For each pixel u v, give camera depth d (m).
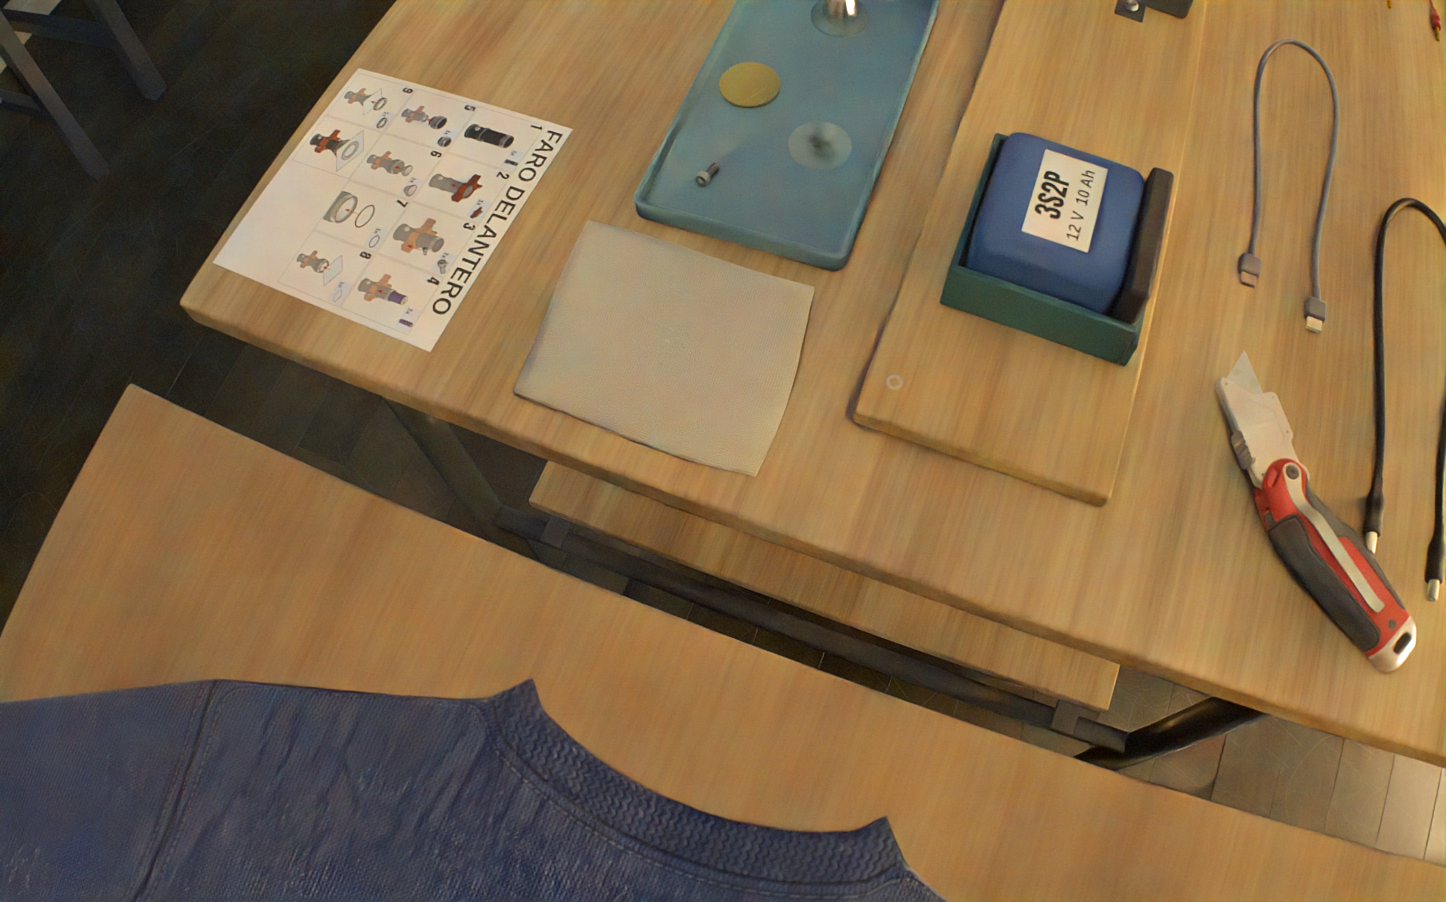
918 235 0.502
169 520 0.440
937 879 0.378
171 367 1.338
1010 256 0.432
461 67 0.555
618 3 0.574
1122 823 0.385
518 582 0.429
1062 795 0.390
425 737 0.396
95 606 0.422
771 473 0.450
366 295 0.490
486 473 1.269
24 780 0.380
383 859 0.375
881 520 0.441
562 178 0.519
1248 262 0.490
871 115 0.532
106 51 1.635
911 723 0.404
